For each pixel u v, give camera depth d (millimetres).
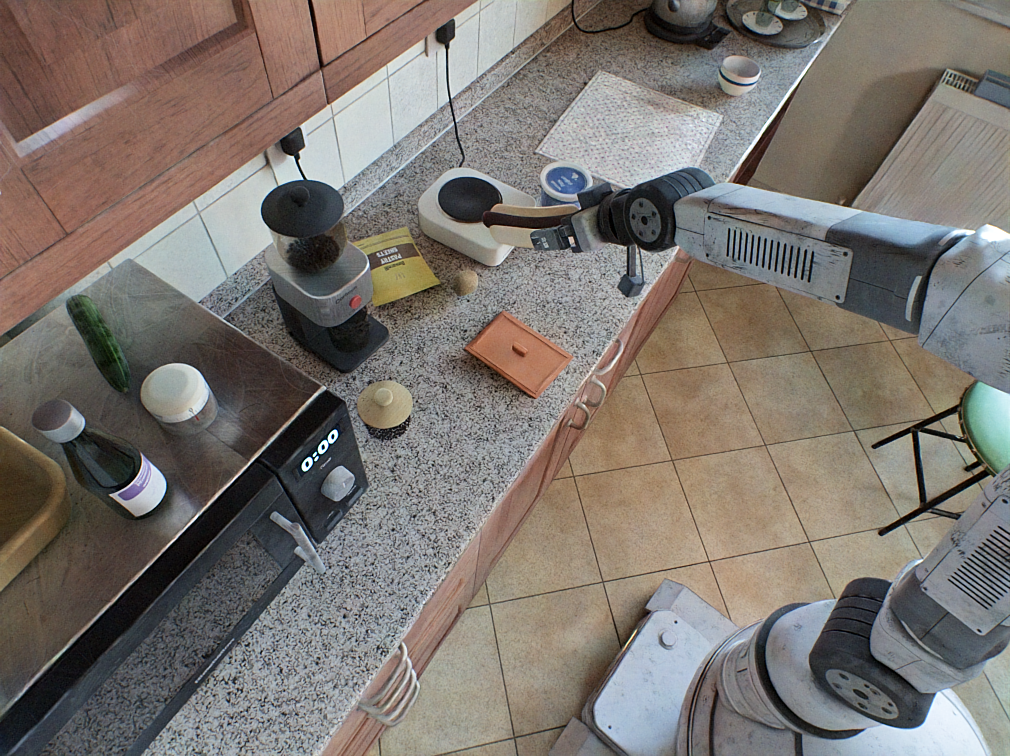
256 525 697
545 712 1629
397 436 1012
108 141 446
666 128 1477
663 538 1898
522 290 1191
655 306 1820
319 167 1142
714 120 1508
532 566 1823
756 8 1798
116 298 776
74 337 743
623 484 1980
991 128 1976
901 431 1996
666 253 1271
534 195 1329
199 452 680
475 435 1024
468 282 1138
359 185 1250
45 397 700
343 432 764
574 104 1498
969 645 609
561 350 1116
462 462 997
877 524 1977
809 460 2078
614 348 1497
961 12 1927
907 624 660
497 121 1447
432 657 1564
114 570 610
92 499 645
